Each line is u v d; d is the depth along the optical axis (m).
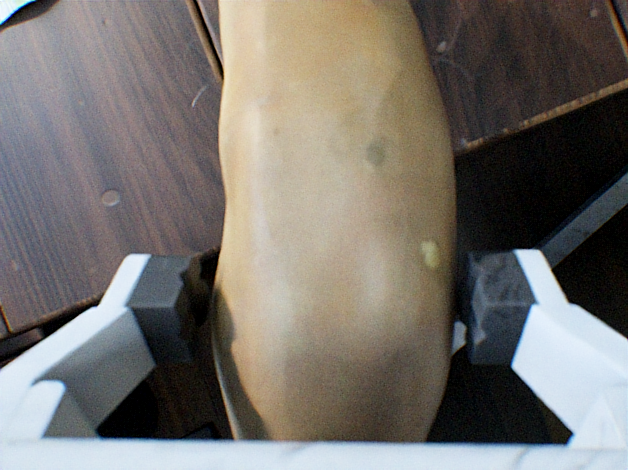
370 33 0.094
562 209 0.863
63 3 0.200
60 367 0.079
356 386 0.086
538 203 0.870
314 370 0.085
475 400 0.913
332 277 0.087
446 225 0.097
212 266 0.996
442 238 0.095
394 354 0.088
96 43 0.198
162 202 0.197
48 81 0.203
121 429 0.909
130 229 0.201
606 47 0.163
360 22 0.095
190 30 0.190
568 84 0.166
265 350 0.088
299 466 0.055
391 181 0.087
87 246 0.205
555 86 0.167
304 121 0.089
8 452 0.058
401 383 0.089
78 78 0.201
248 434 0.097
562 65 0.166
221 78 0.190
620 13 0.163
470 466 0.054
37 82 0.204
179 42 0.191
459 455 0.055
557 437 0.884
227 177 0.099
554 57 0.166
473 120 0.172
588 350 0.075
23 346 0.556
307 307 0.086
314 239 0.087
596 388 0.076
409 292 0.088
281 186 0.088
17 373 0.076
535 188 0.869
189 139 0.193
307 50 0.094
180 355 0.098
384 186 0.086
